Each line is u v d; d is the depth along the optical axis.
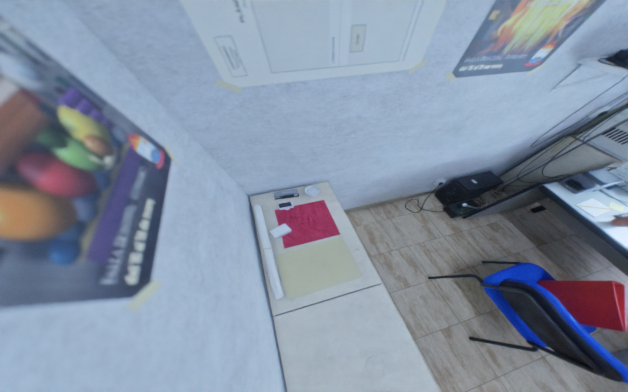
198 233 0.444
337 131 0.760
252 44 0.429
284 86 0.537
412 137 0.937
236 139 0.665
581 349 0.648
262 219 0.895
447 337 1.216
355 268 0.790
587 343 0.625
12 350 0.146
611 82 0.950
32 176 0.194
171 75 0.444
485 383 1.089
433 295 1.363
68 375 0.169
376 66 0.553
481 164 1.556
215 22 0.380
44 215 0.192
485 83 0.730
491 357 1.159
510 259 1.534
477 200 1.888
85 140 0.262
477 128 1.020
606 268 1.504
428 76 0.633
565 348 0.718
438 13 0.469
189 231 0.414
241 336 0.460
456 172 1.576
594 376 1.116
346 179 1.169
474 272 1.466
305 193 1.033
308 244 0.855
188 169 0.509
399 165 1.183
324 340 0.647
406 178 1.410
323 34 0.447
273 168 0.874
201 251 0.430
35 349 0.157
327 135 0.766
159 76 0.439
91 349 0.190
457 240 1.627
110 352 0.204
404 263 1.499
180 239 0.377
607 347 1.200
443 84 0.681
